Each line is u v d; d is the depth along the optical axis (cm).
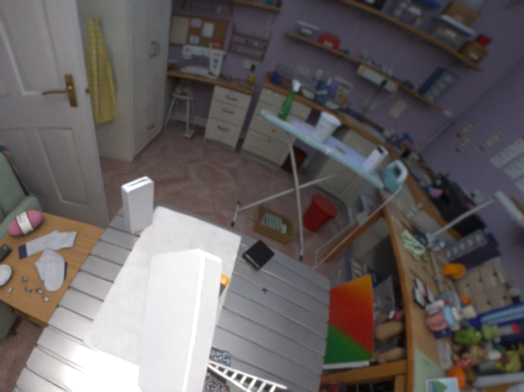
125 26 68.6
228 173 181.4
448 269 58.1
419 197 69.8
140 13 65.3
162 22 82.8
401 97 73.8
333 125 60.3
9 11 29.6
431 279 62.8
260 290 51.5
